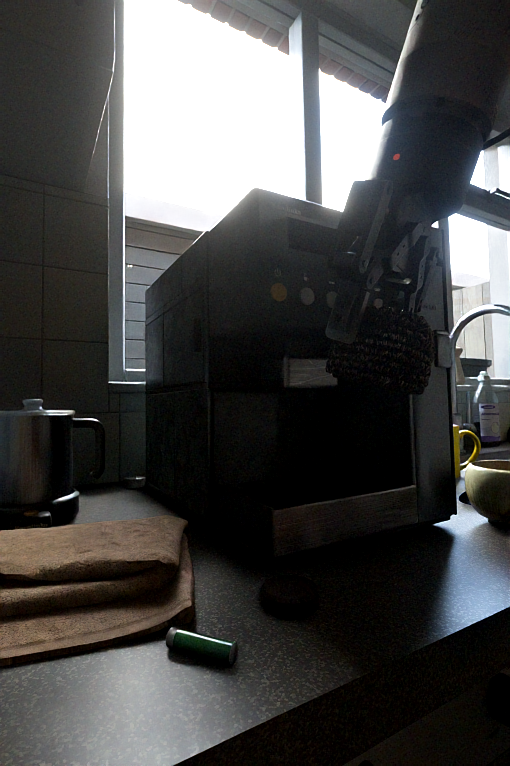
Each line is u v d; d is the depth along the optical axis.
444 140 0.267
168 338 0.578
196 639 0.229
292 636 0.247
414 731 0.281
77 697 0.199
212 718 0.184
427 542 0.405
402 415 0.430
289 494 0.406
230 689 0.202
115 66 0.912
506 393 1.379
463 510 0.519
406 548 0.390
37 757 0.166
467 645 0.254
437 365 0.423
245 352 0.474
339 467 0.516
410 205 0.286
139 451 0.762
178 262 0.543
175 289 0.553
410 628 0.254
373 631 0.251
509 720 0.308
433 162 0.269
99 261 0.747
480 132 0.289
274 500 0.373
